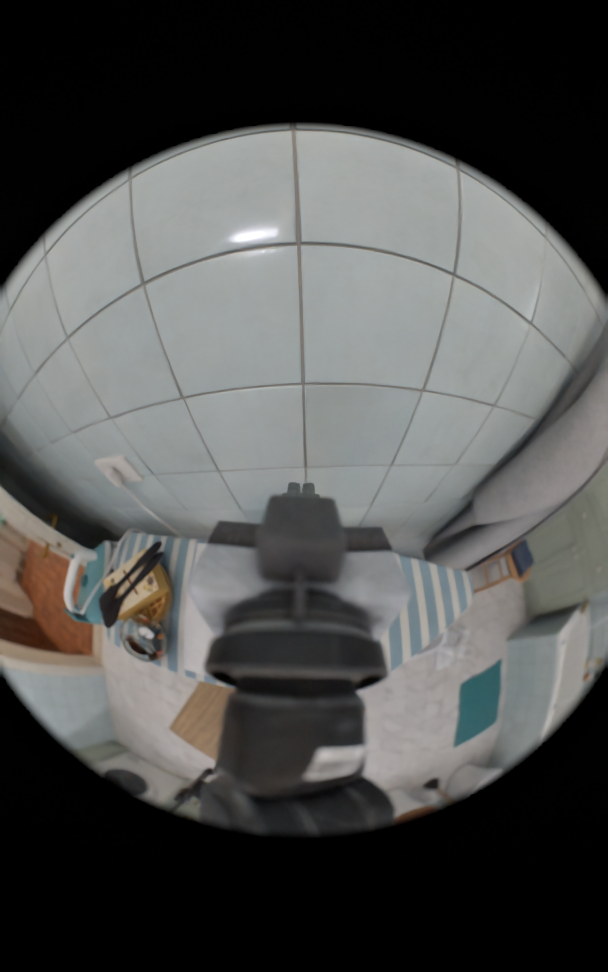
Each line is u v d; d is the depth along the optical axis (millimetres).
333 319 153
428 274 98
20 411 121
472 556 456
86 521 629
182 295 117
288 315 150
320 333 166
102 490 392
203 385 207
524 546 709
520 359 136
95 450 269
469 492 433
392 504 461
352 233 79
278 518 78
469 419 242
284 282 122
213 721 281
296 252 98
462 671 670
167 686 687
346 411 247
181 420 246
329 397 231
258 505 447
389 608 68
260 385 215
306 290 129
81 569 1088
